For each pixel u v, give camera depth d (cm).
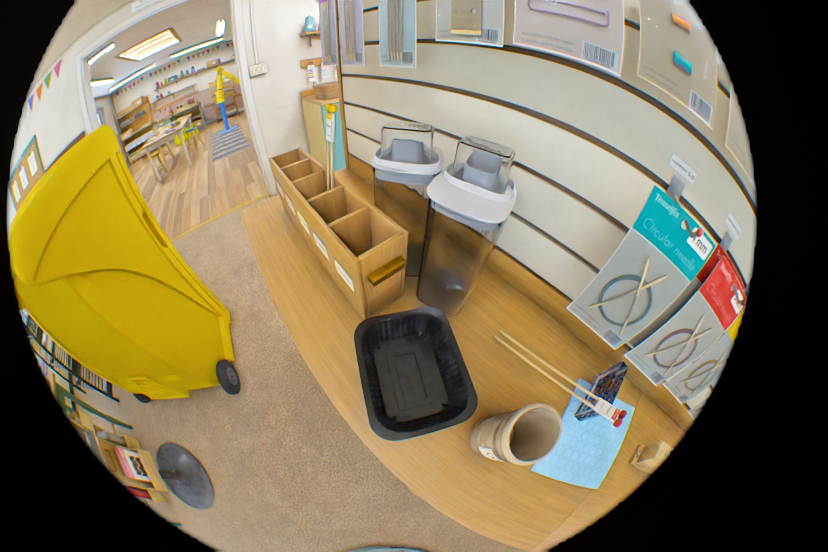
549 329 33.5
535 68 22.7
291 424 75.1
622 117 15.6
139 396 48.9
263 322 119.7
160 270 65.3
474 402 22.0
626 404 14.4
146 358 42.8
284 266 48.2
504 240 40.3
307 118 195.2
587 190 23.8
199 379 60.8
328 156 42.0
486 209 24.3
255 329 115.5
